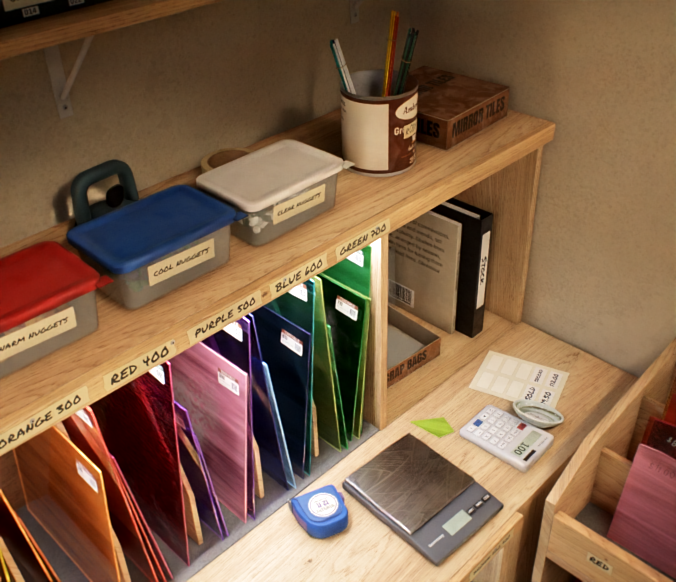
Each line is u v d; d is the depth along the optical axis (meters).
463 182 1.326
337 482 1.389
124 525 1.163
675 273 1.458
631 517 1.318
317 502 1.296
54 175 1.198
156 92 1.273
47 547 1.286
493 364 1.639
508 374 1.611
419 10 1.622
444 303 1.699
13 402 0.879
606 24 1.351
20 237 1.197
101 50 1.176
